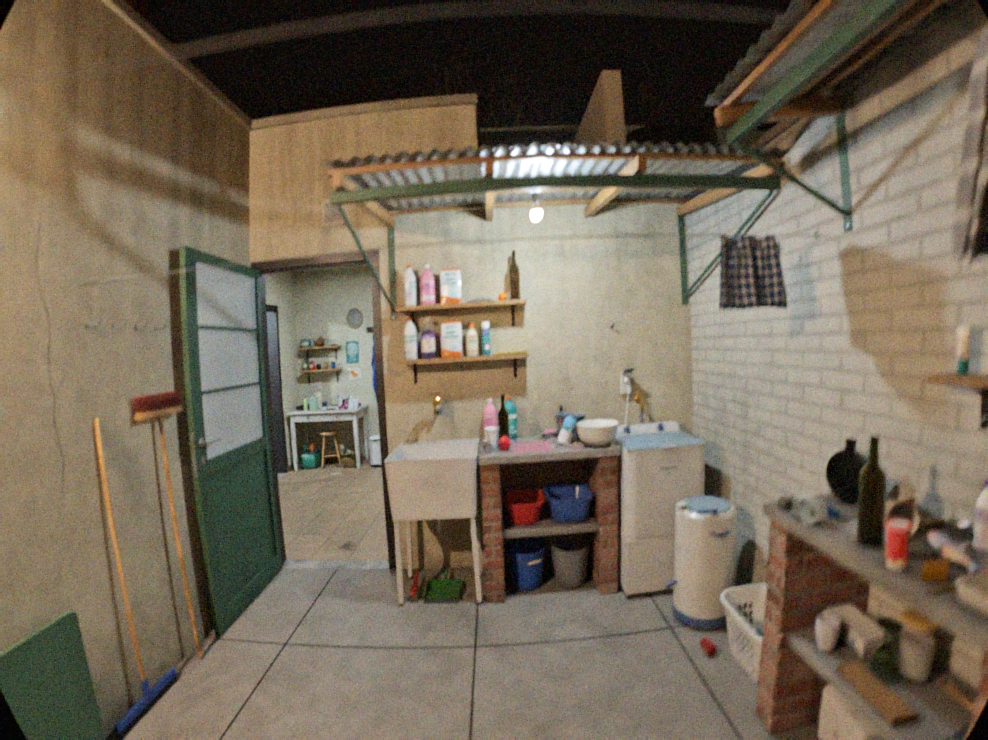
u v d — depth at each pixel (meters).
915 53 1.242
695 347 3.205
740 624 1.950
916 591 0.933
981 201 0.497
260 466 3.136
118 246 1.902
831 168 1.689
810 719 1.557
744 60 1.313
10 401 1.355
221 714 1.800
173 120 2.287
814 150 1.782
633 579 2.705
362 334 6.798
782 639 1.541
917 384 1.333
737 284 1.785
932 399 1.276
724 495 2.800
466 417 3.286
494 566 2.794
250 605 2.760
